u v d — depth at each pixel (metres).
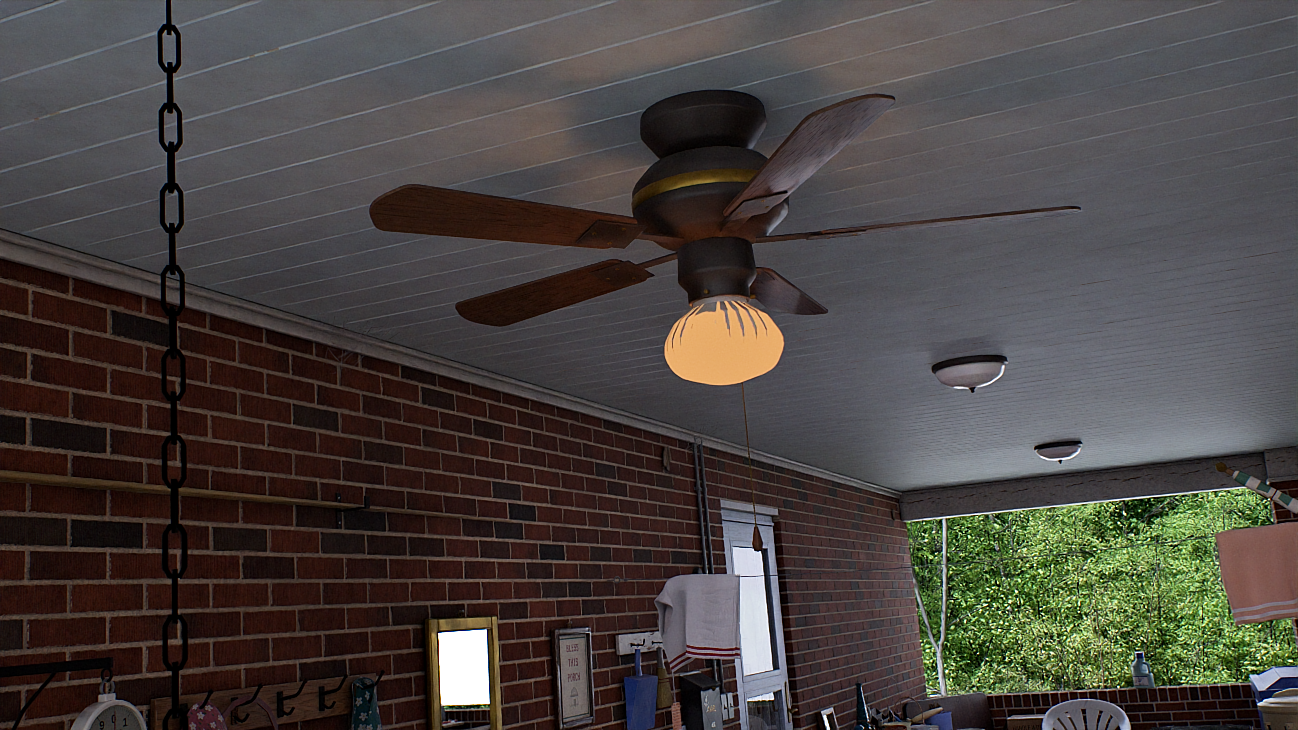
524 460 4.741
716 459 6.707
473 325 3.857
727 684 6.350
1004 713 10.156
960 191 2.956
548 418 4.973
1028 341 4.774
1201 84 2.442
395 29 1.962
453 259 3.167
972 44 2.180
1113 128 2.634
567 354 4.360
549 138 2.440
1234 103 2.554
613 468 5.472
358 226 2.863
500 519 4.519
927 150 2.671
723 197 2.215
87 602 2.803
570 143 2.474
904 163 2.738
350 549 3.690
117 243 2.853
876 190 2.900
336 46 2.003
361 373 3.868
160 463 3.064
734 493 6.881
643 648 5.435
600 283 2.520
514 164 2.561
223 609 3.187
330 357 3.739
